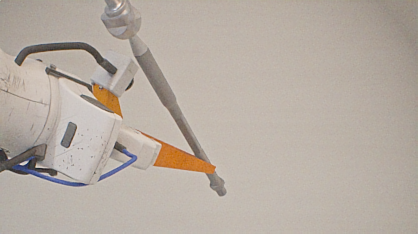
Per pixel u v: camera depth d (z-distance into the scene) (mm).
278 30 881
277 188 970
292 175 961
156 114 935
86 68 915
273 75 905
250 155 952
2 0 885
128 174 974
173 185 977
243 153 951
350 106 916
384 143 935
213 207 988
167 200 987
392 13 866
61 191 991
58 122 582
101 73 654
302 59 894
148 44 897
